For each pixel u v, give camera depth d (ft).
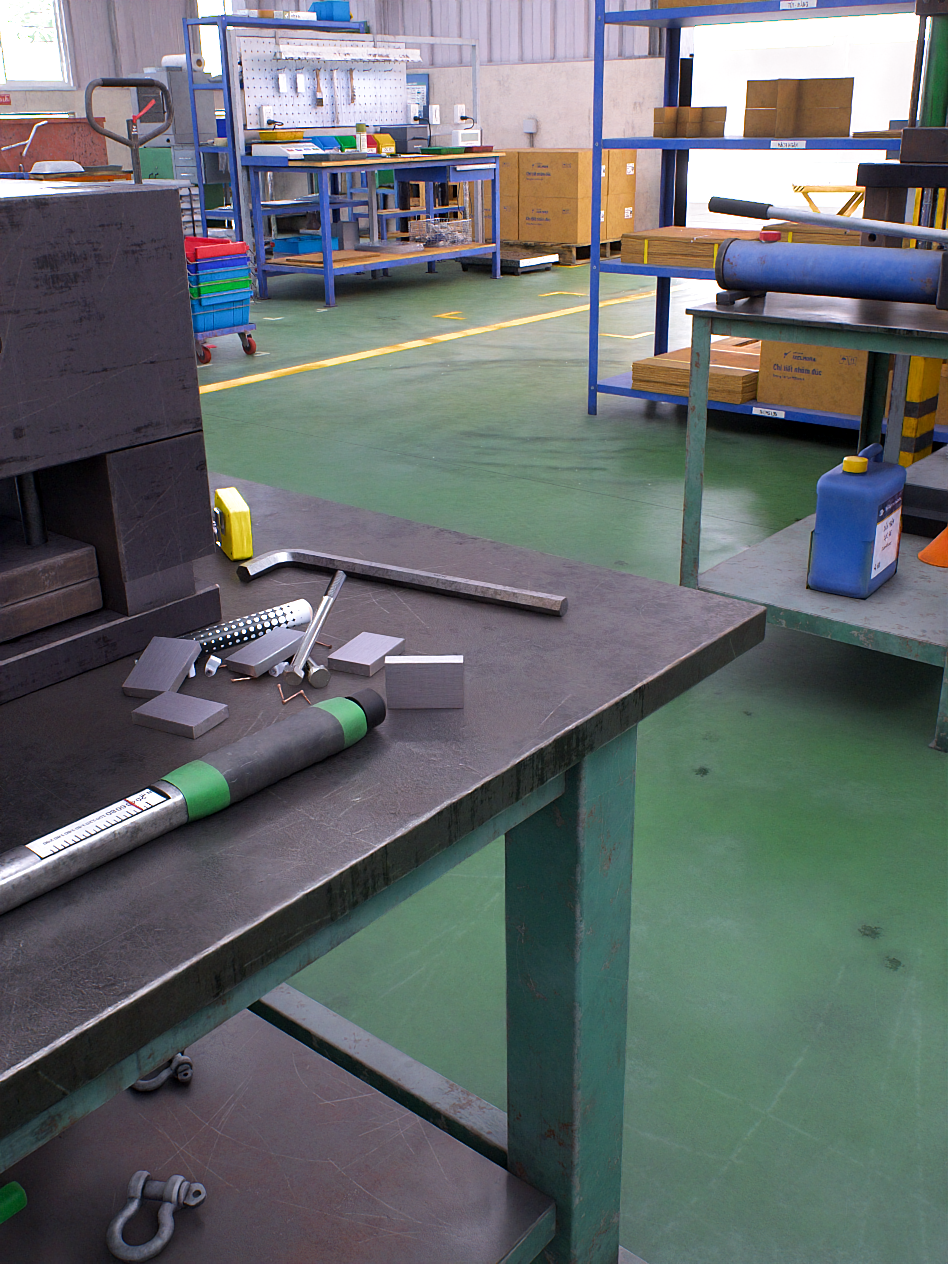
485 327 22.143
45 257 2.593
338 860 2.166
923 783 7.079
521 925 3.478
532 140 34.297
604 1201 3.862
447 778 2.425
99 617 2.969
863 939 5.769
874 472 7.838
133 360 2.815
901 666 8.551
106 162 45.809
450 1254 3.578
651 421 15.326
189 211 31.648
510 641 3.044
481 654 2.974
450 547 3.706
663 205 15.950
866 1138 4.661
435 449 14.244
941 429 13.072
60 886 2.107
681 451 13.971
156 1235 3.600
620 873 3.437
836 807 6.854
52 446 2.707
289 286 27.863
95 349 2.733
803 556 8.694
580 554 10.810
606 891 3.398
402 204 29.697
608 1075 3.675
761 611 3.207
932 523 8.946
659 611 3.208
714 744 7.554
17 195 2.536
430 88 35.997
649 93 31.713
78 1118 2.183
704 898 6.089
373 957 5.709
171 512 2.995
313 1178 3.841
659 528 11.437
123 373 2.802
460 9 35.293
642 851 6.483
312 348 20.485
